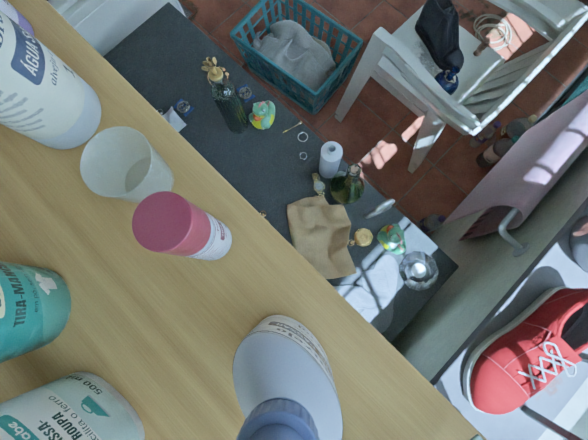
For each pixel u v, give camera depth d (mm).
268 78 1880
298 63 1727
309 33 1833
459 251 1141
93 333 309
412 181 1807
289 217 909
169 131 343
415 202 1785
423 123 1451
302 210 898
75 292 316
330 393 193
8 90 247
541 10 1198
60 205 332
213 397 296
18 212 332
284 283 313
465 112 1132
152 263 319
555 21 1188
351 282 888
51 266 321
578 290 536
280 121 976
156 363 302
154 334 307
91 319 311
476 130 1098
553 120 985
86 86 329
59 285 302
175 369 301
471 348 593
